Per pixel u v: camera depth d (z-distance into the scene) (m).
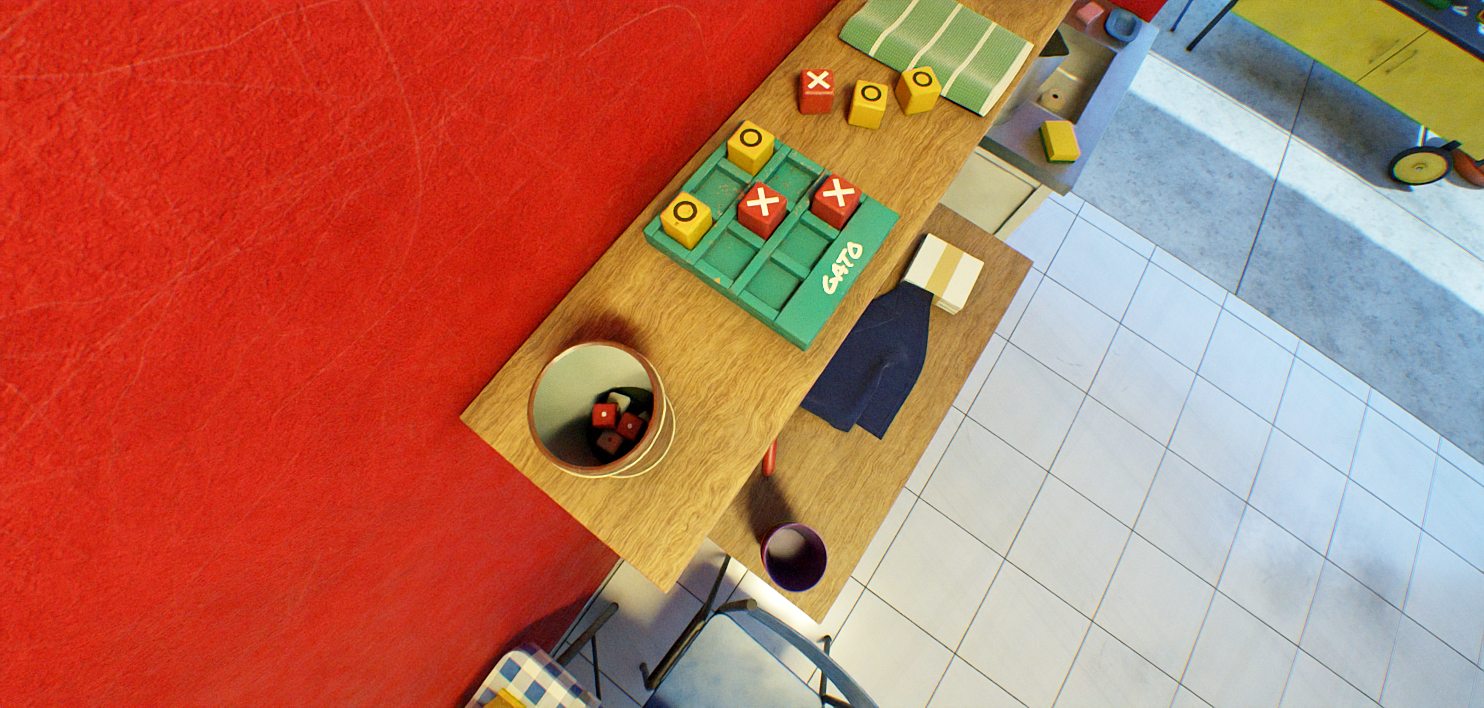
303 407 0.242
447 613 0.569
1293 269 2.008
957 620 1.569
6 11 0.099
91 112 0.122
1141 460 1.742
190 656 0.261
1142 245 2.014
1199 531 1.671
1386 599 1.610
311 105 0.171
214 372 0.193
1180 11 2.466
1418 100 1.940
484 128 0.242
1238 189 2.124
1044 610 1.583
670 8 0.303
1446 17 1.750
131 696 0.237
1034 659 1.538
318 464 0.272
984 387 1.807
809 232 0.401
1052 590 1.602
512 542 0.622
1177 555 1.645
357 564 0.358
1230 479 1.729
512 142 0.262
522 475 0.530
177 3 0.125
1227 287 1.968
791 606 1.569
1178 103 2.264
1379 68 1.952
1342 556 1.653
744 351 0.380
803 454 0.869
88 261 0.139
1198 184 2.122
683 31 0.328
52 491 0.161
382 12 0.173
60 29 0.108
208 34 0.135
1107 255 1.993
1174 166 2.147
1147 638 1.563
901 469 0.866
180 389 0.184
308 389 0.239
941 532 1.650
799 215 0.395
